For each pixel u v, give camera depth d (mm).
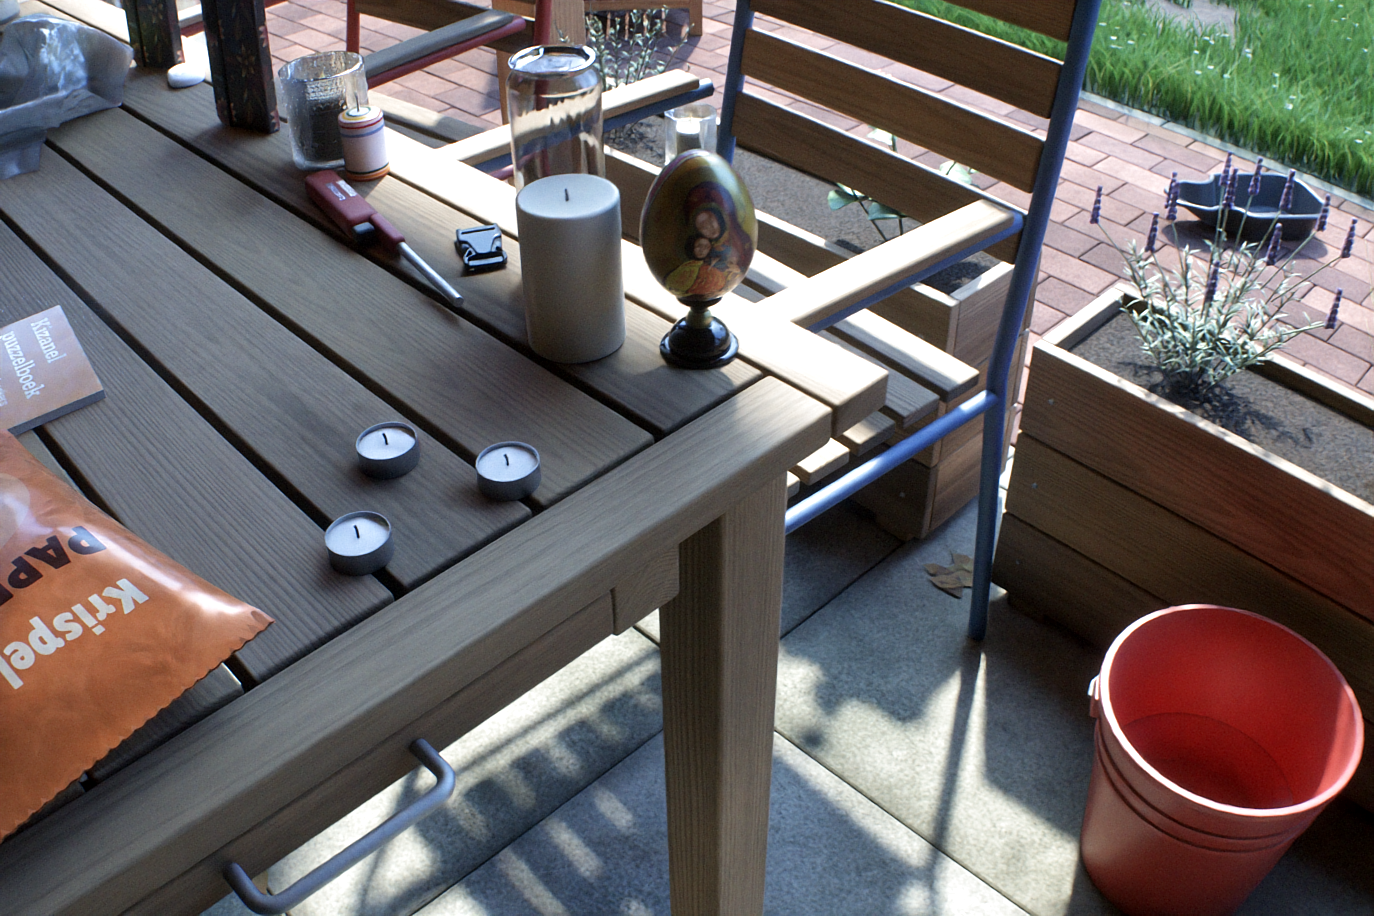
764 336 862
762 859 1173
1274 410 1391
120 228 1026
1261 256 2492
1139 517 1456
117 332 911
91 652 567
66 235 1022
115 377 842
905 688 1600
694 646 952
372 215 980
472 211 1019
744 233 770
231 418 800
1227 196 1236
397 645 641
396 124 1951
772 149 1508
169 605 595
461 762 1517
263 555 696
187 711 605
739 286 1506
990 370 1349
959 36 1254
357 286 928
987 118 1262
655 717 1571
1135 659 1331
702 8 3455
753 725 1023
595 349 834
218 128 1189
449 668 638
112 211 1053
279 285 934
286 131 1171
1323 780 1222
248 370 843
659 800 1471
